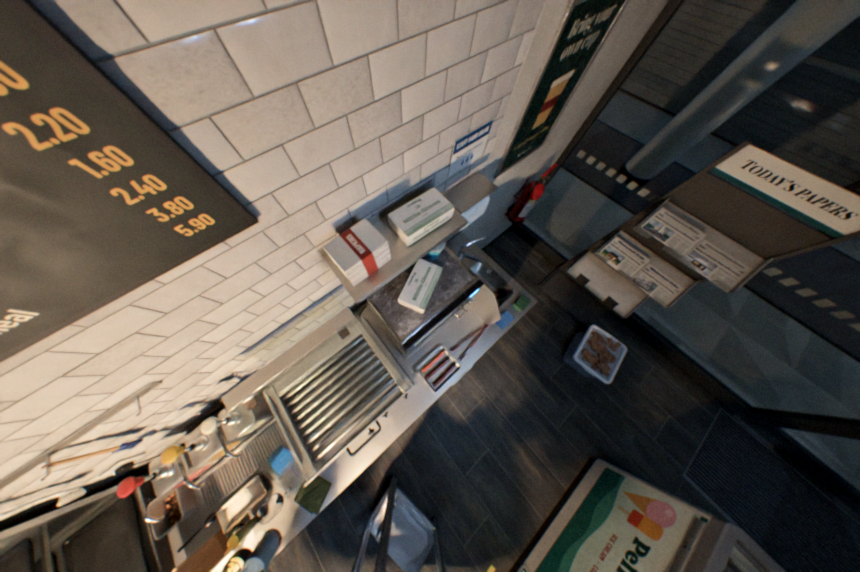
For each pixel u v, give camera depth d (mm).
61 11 206
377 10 354
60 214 285
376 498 1665
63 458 634
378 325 1237
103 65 240
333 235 686
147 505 899
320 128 431
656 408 1907
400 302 863
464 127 710
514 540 1575
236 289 589
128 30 234
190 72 280
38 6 198
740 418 1877
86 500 780
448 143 716
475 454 1775
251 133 365
